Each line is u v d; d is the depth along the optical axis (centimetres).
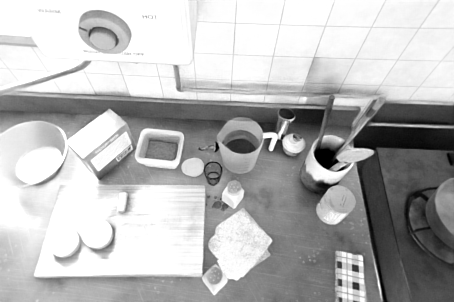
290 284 91.6
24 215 99.6
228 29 83.7
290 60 92.1
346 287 89.5
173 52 67.7
